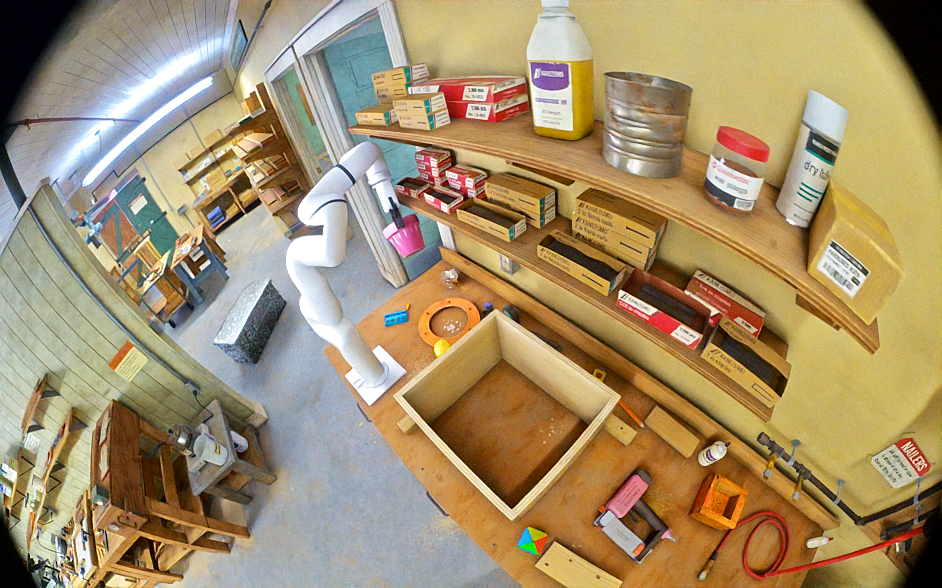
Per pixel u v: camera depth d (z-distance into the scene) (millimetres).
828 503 417
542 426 950
